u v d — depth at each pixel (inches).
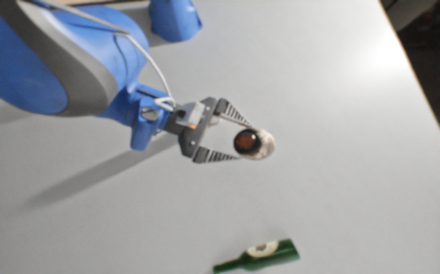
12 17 4.35
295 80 23.83
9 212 19.76
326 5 26.74
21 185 20.43
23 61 4.84
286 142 21.89
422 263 19.02
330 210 20.14
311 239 19.45
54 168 20.90
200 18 25.97
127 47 7.73
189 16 22.50
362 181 20.91
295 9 26.51
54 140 21.65
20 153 21.26
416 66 60.27
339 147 21.81
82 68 5.50
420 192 20.69
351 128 22.38
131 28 8.36
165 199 20.24
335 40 25.34
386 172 21.18
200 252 19.05
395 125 22.53
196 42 25.03
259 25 25.79
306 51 24.88
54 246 19.04
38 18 4.62
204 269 18.69
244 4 26.63
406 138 22.15
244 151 12.68
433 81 59.04
